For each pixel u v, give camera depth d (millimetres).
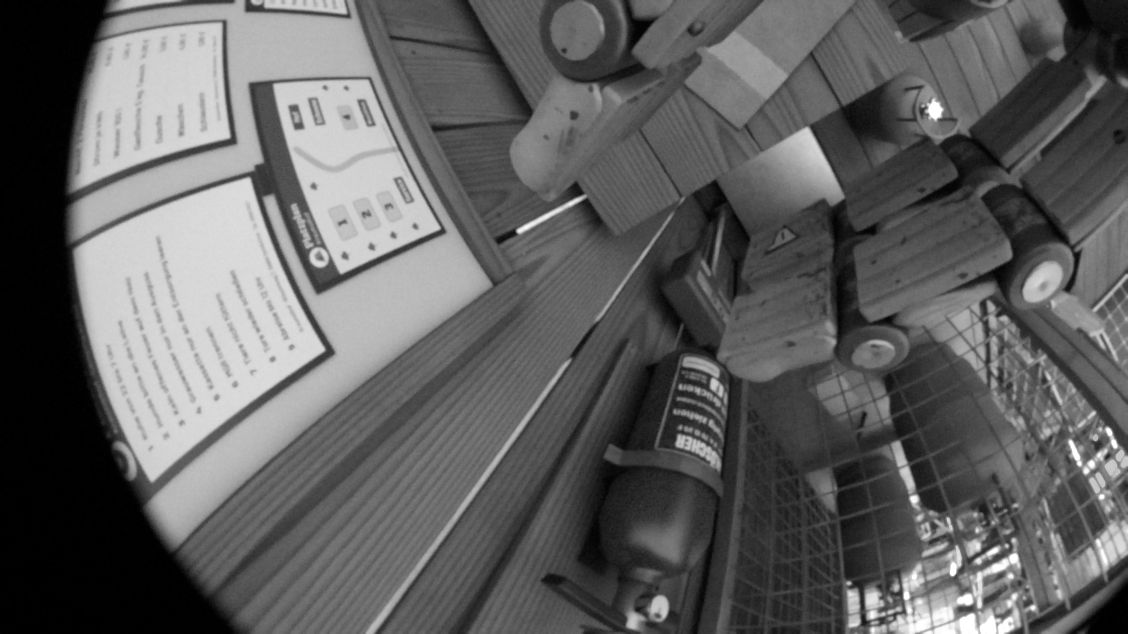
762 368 66
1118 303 811
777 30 422
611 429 366
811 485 818
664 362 444
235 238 117
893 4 221
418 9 421
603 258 582
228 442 61
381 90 294
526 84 533
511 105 557
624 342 504
